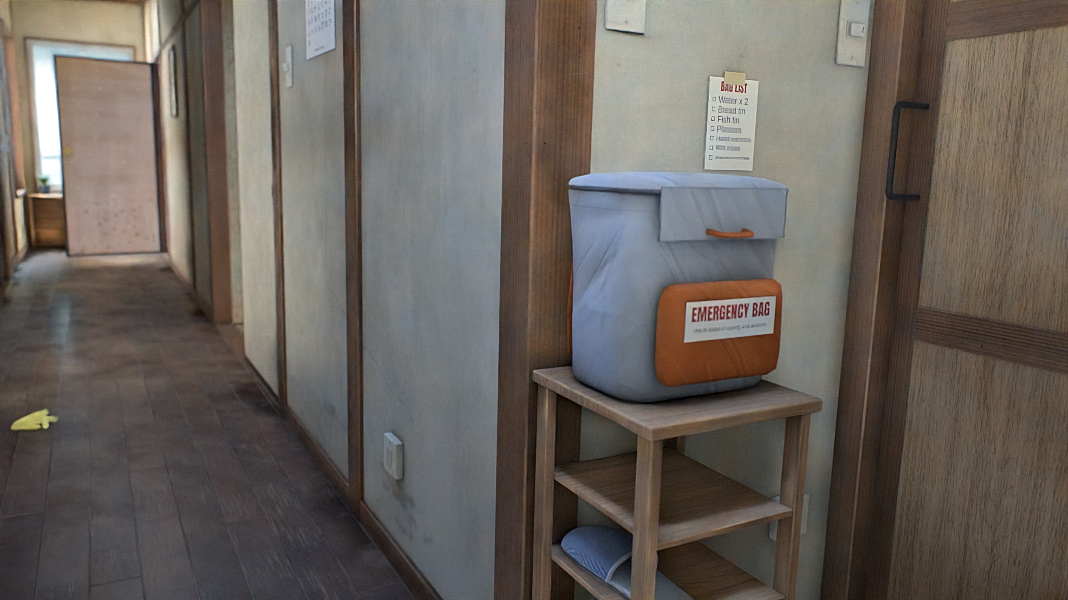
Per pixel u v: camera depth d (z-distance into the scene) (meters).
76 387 3.189
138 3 7.895
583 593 1.340
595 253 1.060
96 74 6.981
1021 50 1.283
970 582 1.410
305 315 2.523
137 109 7.221
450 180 1.452
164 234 7.540
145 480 2.299
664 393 1.047
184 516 2.077
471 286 1.397
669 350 0.993
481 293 1.362
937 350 1.441
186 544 1.929
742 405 1.048
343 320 2.137
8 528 1.986
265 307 3.171
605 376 1.062
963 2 1.358
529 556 1.260
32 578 1.757
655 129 1.263
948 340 1.417
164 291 5.475
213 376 3.402
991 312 1.350
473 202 1.370
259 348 3.342
